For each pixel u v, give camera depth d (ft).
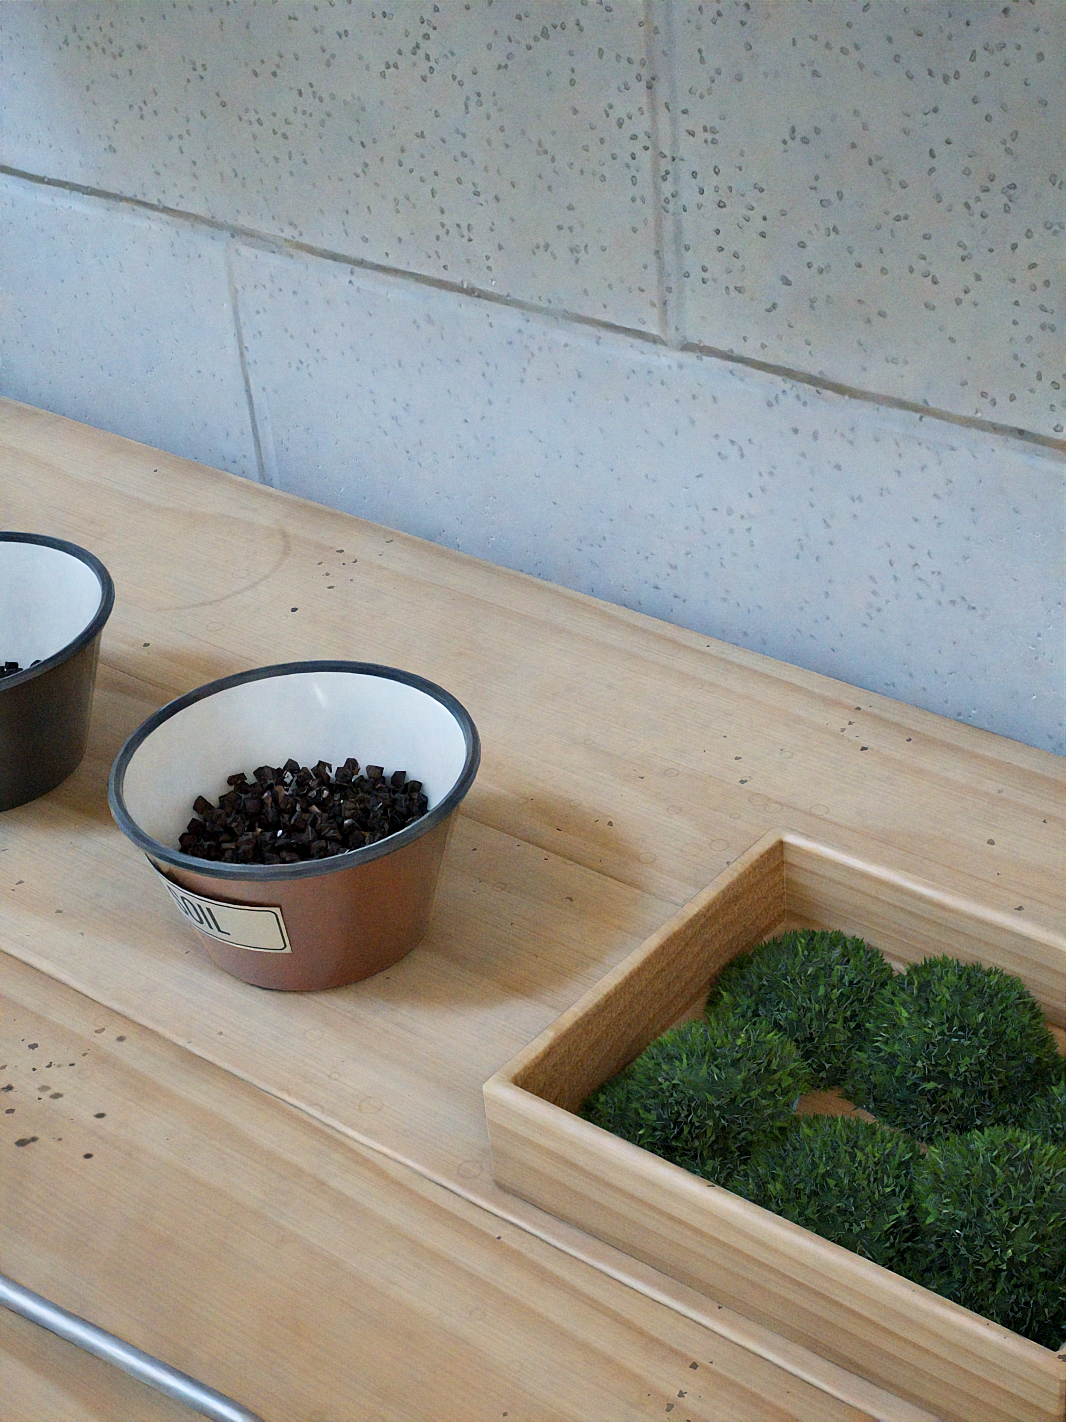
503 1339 1.854
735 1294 1.845
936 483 2.431
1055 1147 1.876
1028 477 2.354
